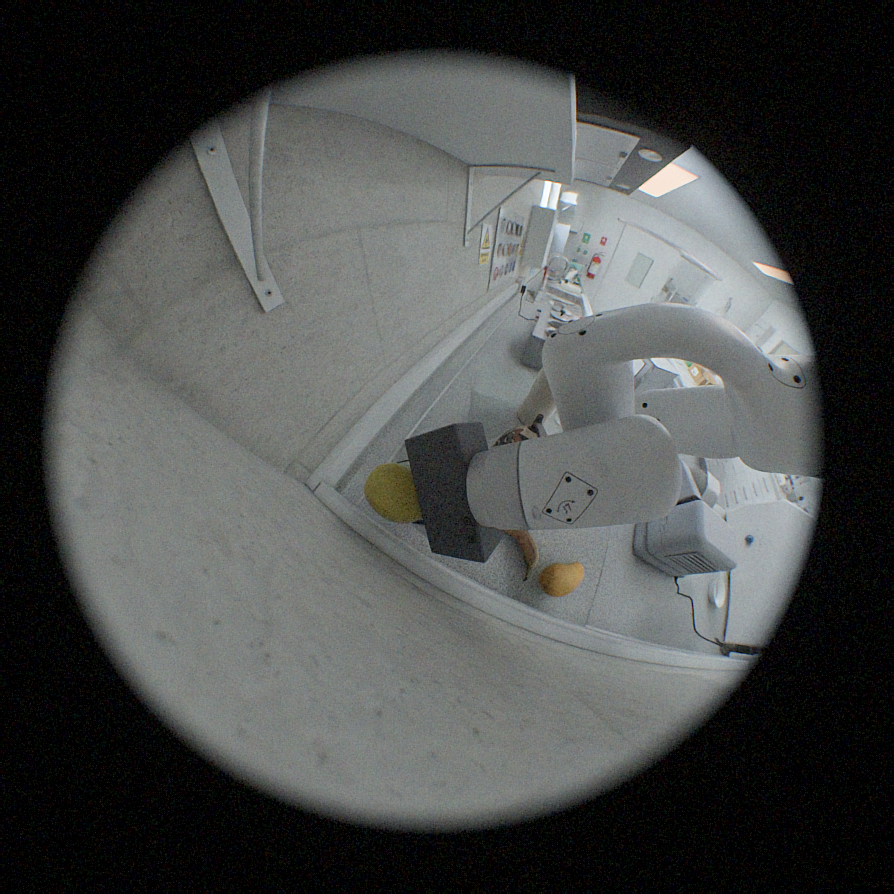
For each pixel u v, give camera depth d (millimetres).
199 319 73
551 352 119
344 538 169
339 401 268
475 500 139
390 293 242
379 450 412
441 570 206
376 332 264
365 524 237
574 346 100
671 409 147
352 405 299
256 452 173
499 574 337
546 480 105
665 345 54
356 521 238
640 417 81
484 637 102
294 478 244
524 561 348
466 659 64
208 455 76
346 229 130
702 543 152
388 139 71
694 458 1355
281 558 64
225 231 51
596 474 85
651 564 290
